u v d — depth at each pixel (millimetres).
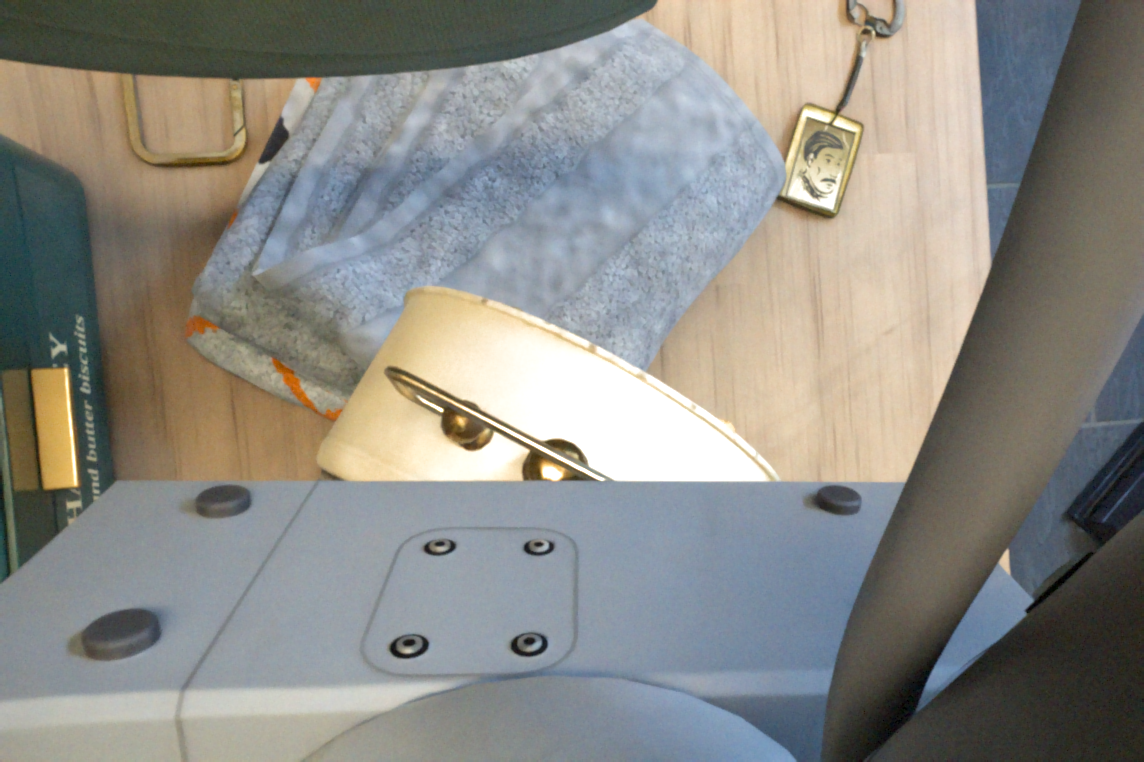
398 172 333
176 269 374
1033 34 1417
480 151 333
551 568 96
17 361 300
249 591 88
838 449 421
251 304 327
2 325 295
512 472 168
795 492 119
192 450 376
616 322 346
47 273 330
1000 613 94
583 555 99
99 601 85
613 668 81
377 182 331
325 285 310
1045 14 1419
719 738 75
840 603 93
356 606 87
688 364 409
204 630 82
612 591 93
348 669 78
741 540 105
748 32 410
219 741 75
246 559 94
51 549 93
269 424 381
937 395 428
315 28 175
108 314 370
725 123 364
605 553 100
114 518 100
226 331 333
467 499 110
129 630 78
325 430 385
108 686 74
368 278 320
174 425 375
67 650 78
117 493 106
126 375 372
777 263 414
